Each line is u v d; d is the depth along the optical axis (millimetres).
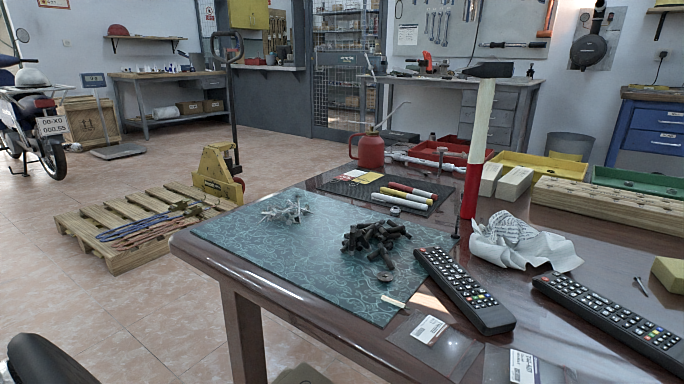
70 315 1534
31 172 3303
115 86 4586
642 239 676
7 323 1486
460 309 480
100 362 1305
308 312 481
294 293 517
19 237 2164
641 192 836
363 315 471
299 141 4519
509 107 2592
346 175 995
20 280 1763
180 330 1457
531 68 2867
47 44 4003
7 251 2014
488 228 666
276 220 733
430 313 480
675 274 521
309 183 947
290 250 623
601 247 647
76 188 2933
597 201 753
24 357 341
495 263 580
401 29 3492
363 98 3300
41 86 2625
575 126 2892
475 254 609
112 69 4577
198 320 1512
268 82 4846
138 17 4688
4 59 3213
